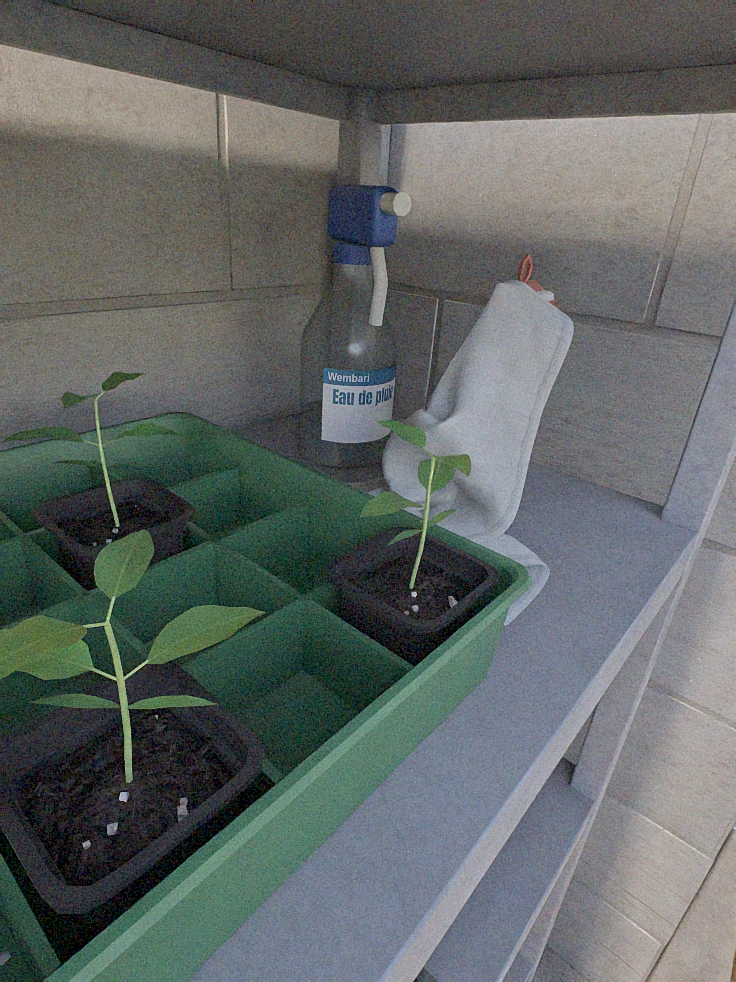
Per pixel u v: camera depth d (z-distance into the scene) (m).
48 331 0.478
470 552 0.314
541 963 0.938
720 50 0.375
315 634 0.294
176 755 0.198
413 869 0.225
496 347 0.387
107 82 0.449
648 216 0.545
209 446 0.458
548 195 0.598
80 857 0.166
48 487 0.409
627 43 0.375
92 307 0.501
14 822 0.163
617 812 0.779
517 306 0.380
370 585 0.296
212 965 0.193
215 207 0.553
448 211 0.676
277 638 0.285
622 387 0.607
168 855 0.172
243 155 0.557
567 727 0.305
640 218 0.550
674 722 0.685
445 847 0.234
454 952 0.512
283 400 0.710
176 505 0.340
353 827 0.239
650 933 0.809
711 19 0.322
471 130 0.630
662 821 0.737
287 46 0.443
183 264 0.548
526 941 0.810
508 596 0.274
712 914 0.730
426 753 0.274
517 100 0.501
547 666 0.333
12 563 0.328
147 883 0.170
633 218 0.553
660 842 0.749
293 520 0.383
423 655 0.271
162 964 0.169
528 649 0.345
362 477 0.548
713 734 0.657
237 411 0.660
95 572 0.157
